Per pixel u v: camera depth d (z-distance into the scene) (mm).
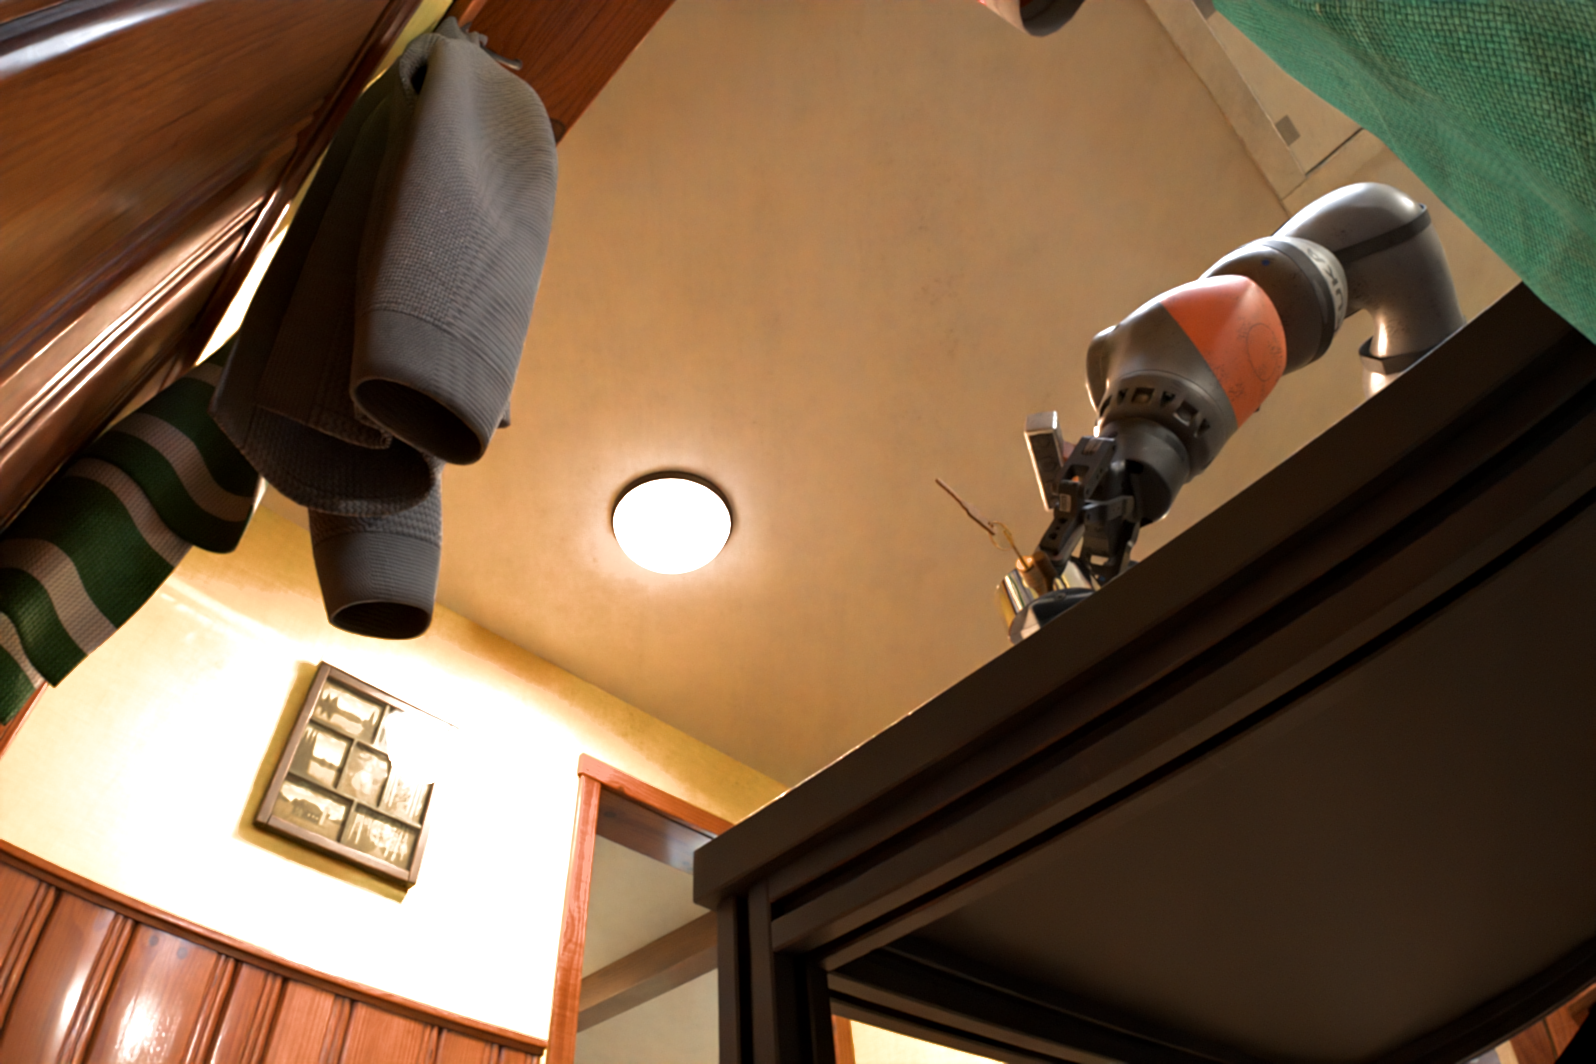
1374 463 325
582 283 1731
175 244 459
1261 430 2019
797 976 452
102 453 555
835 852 446
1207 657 356
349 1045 1404
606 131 1557
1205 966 601
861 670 2469
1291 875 521
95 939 1223
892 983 487
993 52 1500
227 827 1514
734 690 2498
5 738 1280
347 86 586
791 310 1785
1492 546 287
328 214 569
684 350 1830
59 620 475
